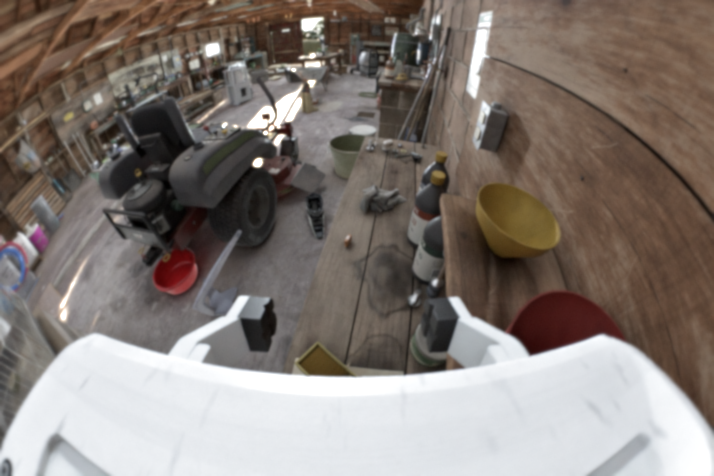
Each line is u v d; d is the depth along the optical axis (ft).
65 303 4.123
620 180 0.493
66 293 4.373
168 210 4.399
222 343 0.248
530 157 1.144
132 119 3.410
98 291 4.642
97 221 6.696
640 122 0.351
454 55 3.725
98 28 5.004
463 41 3.010
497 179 1.624
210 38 17.593
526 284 0.781
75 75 6.131
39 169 5.995
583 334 0.472
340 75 21.016
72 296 4.356
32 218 5.462
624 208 0.481
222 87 21.245
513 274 0.811
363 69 20.159
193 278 5.045
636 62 0.274
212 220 4.686
